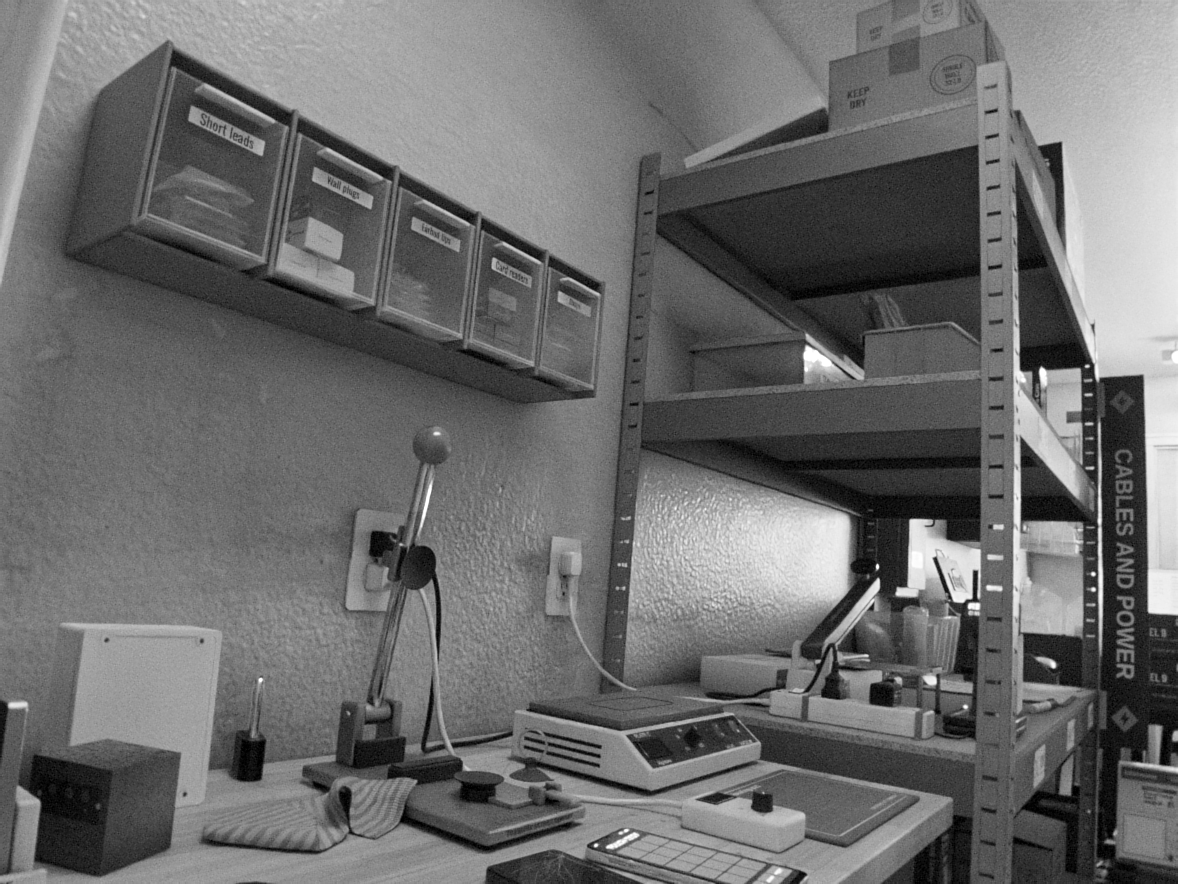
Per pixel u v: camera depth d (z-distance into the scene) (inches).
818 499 80.10
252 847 23.44
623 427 54.45
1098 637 75.62
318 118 36.41
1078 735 61.70
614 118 55.35
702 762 36.70
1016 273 42.29
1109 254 119.32
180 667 26.65
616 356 54.66
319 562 35.90
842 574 87.40
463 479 43.10
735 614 67.27
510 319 39.06
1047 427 50.31
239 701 32.61
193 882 20.44
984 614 39.40
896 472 73.93
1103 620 76.63
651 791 34.25
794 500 77.57
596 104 53.71
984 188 42.90
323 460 36.24
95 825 20.25
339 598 36.67
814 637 50.40
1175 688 72.59
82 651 24.22
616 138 55.46
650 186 56.66
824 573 83.24
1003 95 43.06
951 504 87.19
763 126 53.63
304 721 34.98
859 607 54.87
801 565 78.52
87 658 24.34
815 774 39.77
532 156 48.33
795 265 68.94
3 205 3.88
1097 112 85.31
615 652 51.75
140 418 29.84
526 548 46.91
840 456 67.98
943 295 72.49
